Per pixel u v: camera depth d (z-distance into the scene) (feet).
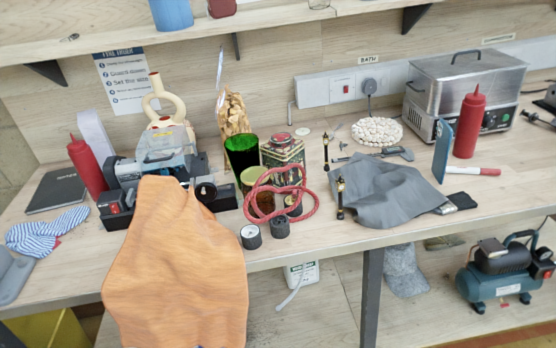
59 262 2.611
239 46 3.516
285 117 4.031
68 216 3.038
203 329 2.730
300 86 3.675
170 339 2.666
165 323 2.592
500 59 3.169
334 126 3.892
